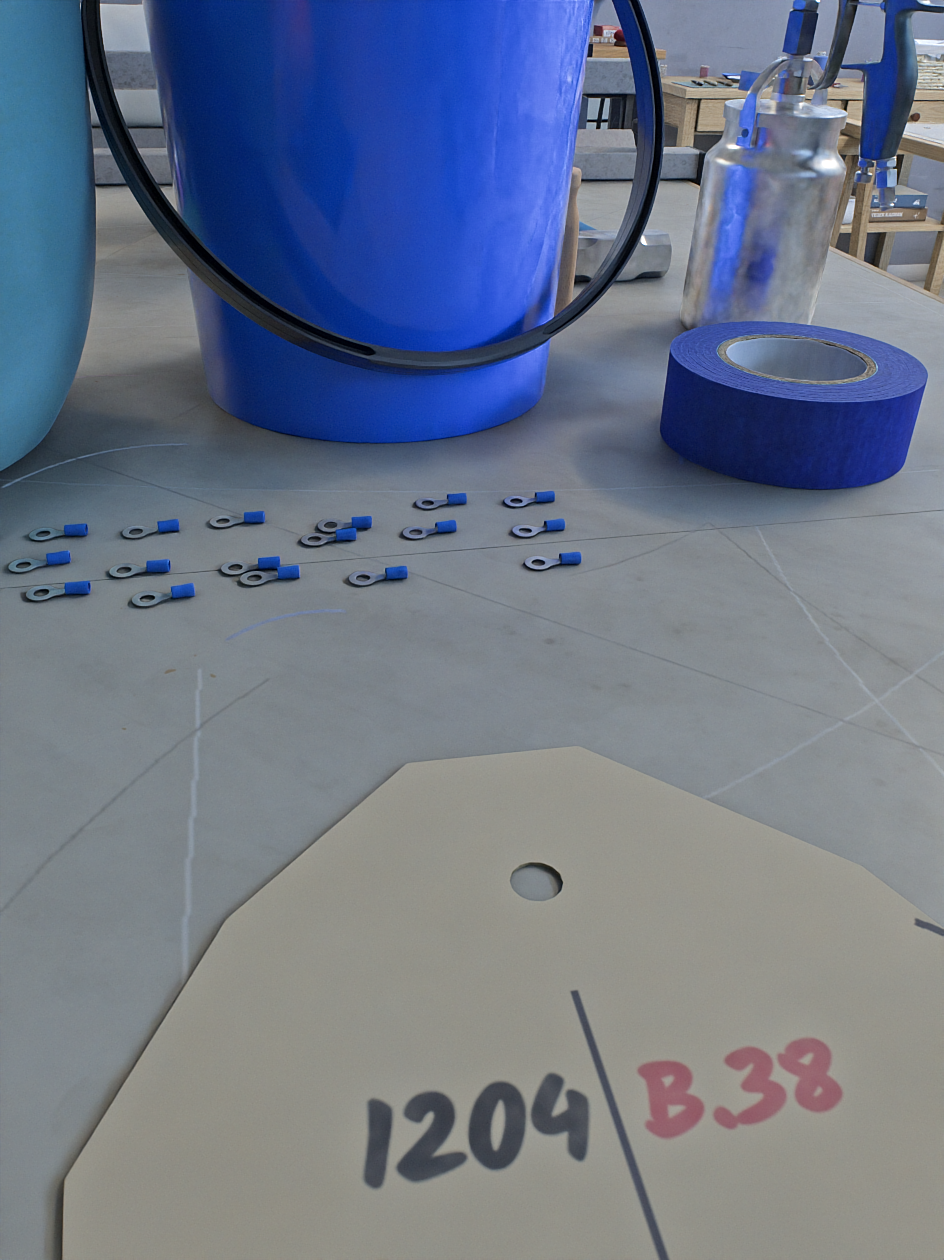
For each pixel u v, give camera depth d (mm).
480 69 500
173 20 509
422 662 413
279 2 474
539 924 301
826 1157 244
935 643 436
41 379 510
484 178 531
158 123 1590
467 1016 274
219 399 629
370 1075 259
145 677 398
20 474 546
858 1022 276
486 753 367
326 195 519
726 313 753
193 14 497
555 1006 277
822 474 555
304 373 575
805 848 330
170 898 306
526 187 551
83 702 384
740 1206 234
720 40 3912
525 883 316
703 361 583
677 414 589
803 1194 237
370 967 286
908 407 555
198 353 717
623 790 351
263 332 571
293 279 547
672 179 1345
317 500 531
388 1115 250
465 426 606
